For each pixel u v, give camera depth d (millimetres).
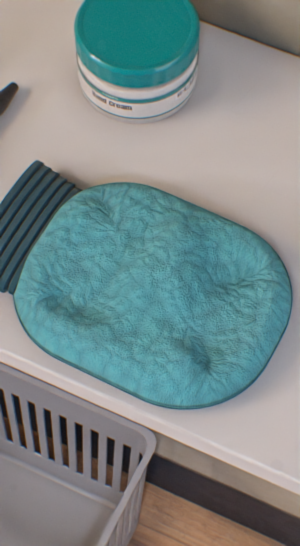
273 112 744
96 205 688
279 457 639
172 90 720
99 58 699
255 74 758
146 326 653
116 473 1488
